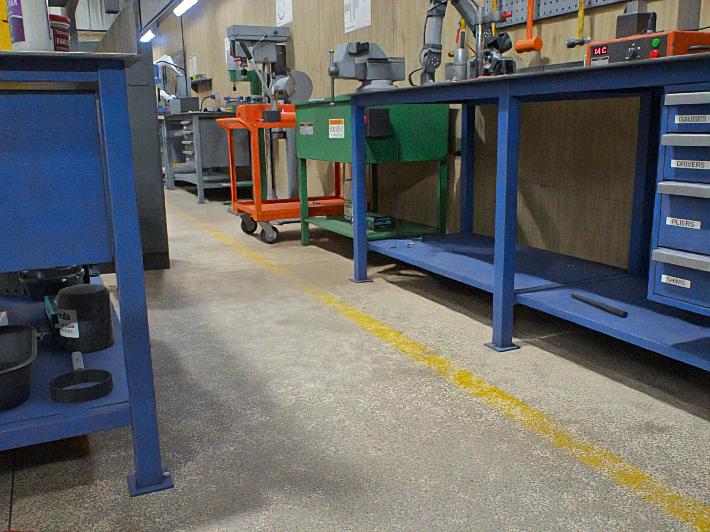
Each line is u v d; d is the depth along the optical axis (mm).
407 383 1987
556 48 2868
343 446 1607
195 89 9213
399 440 1632
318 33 5186
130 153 1290
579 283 2373
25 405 1415
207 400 1892
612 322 1912
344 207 4182
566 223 2931
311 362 2178
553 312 2087
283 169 6297
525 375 2032
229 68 6160
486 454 1556
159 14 10949
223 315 2736
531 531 1261
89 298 1716
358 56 2958
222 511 1346
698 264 1496
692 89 1499
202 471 1504
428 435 1655
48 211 1297
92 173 1318
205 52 8567
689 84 1505
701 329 1834
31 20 1186
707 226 1503
